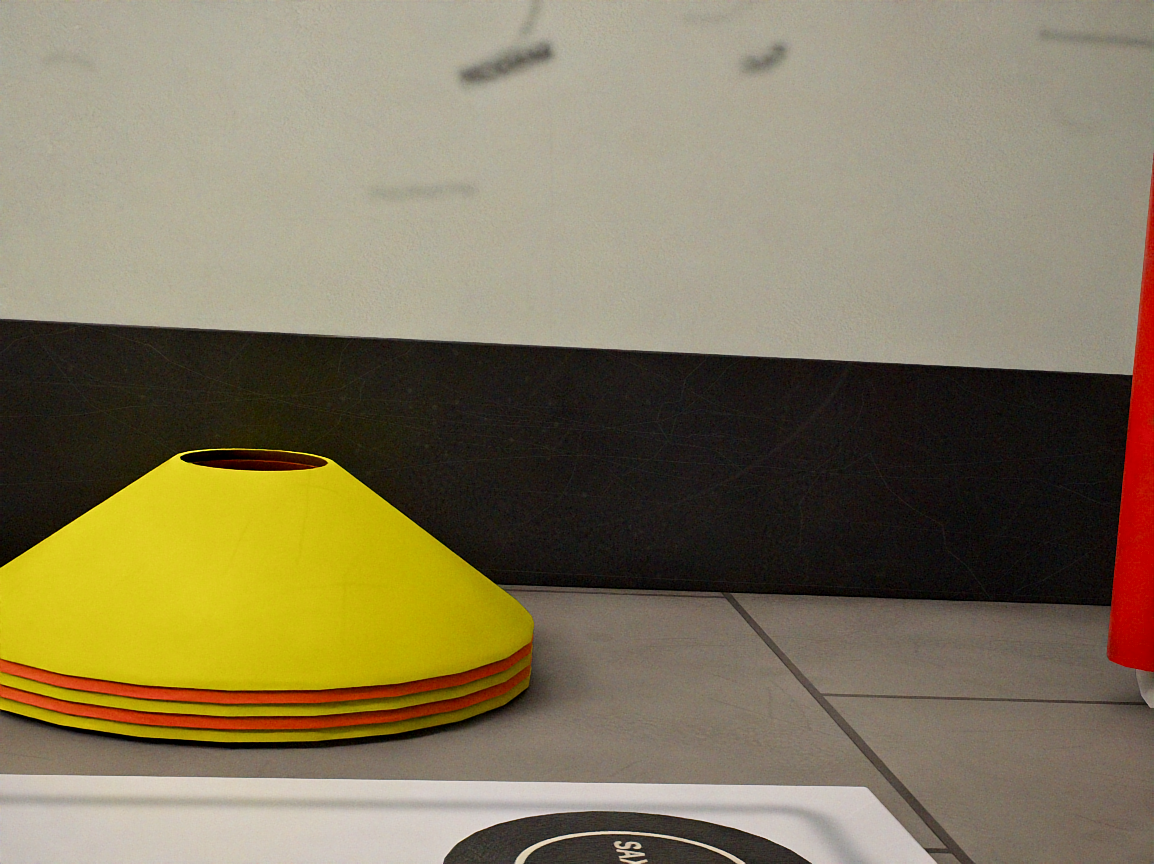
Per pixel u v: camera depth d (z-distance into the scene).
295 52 0.753
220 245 0.759
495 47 0.762
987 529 0.807
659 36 0.768
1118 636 0.638
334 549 0.582
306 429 0.769
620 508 0.788
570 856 0.378
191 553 0.570
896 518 0.802
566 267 0.776
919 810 0.519
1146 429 0.626
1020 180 0.793
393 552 0.597
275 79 0.754
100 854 0.435
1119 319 0.805
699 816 0.487
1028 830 0.508
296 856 0.441
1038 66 0.787
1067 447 0.806
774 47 0.774
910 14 0.779
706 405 0.787
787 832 0.479
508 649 0.594
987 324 0.799
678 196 0.777
